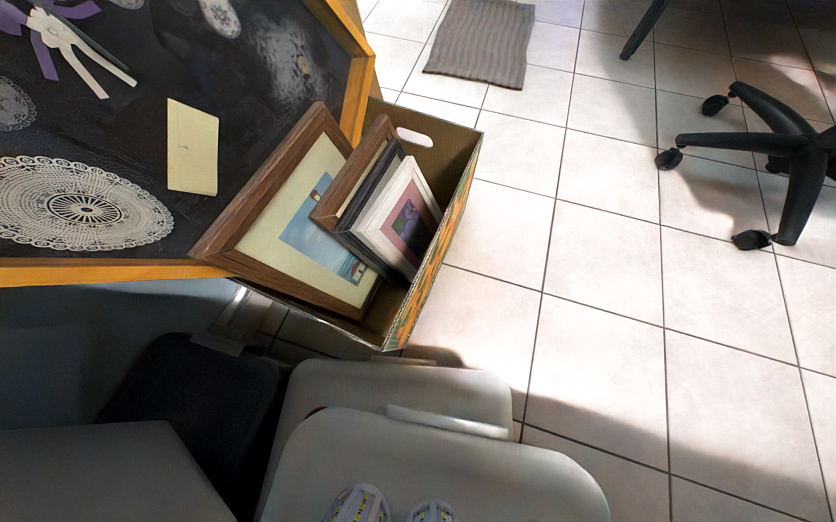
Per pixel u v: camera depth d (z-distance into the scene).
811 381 0.535
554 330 0.569
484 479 0.190
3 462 0.190
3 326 0.239
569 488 0.186
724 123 0.812
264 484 0.335
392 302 0.585
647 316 0.583
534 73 0.897
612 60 0.927
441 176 0.572
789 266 0.631
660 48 0.956
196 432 0.316
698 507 0.456
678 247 0.648
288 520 0.179
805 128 0.622
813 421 0.507
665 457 0.484
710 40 0.976
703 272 0.623
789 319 0.584
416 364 0.408
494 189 0.711
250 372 0.337
